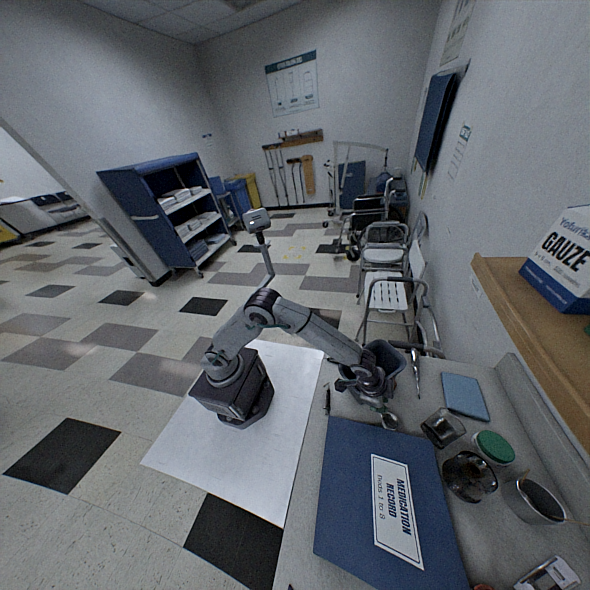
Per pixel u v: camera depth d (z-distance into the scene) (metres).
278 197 4.984
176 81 3.523
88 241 5.522
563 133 0.646
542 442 0.592
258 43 3.557
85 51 2.600
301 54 3.482
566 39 0.727
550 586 0.488
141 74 3.071
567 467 0.538
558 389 0.270
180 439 0.793
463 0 1.924
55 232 6.456
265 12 3.245
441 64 2.265
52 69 2.382
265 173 4.774
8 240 5.721
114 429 1.753
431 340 1.558
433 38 3.044
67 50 2.484
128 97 2.920
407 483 0.561
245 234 4.418
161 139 3.292
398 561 0.488
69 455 1.685
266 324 0.402
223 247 4.093
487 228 0.926
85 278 3.929
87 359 2.385
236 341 0.511
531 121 0.776
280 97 3.859
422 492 0.548
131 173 2.398
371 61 3.329
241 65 3.768
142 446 1.618
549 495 0.507
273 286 2.860
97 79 2.664
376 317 2.166
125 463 1.562
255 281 3.022
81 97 2.537
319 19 3.249
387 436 0.635
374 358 0.445
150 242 3.084
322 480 0.586
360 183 4.094
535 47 0.853
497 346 0.797
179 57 3.583
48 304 3.404
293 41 3.432
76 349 2.536
